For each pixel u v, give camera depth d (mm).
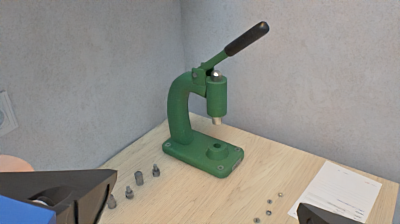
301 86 733
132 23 751
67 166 707
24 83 571
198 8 837
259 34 525
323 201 597
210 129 874
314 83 706
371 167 685
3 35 513
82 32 646
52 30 589
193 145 782
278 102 798
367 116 645
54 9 579
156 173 719
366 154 682
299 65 714
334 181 641
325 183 641
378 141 648
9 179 84
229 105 917
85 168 754
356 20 578
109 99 759
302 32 673
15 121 564
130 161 783
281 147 771
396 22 523
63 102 655
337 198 597
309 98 732
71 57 641
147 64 833
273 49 742
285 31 700
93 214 103
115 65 745
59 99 645
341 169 670
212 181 693
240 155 731
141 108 861
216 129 871
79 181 100
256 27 523
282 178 675
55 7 579
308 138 781
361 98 639
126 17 730
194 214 614
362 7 558
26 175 93
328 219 101
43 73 599
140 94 843
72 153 710
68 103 666
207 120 916
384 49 562
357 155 700
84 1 627
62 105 655
